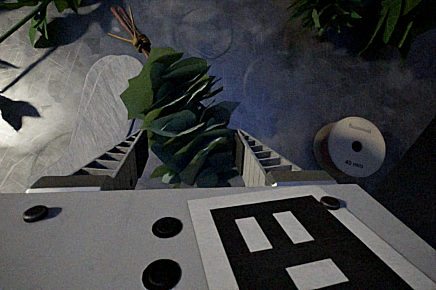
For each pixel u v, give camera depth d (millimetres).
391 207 1324
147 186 362
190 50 401
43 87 371
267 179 105
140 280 52
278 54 414
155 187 363
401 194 1340
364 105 414
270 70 408
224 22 414
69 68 378
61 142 361
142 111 190
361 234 67
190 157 178
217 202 78
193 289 51
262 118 394
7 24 380
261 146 149
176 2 411
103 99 371
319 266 57
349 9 353
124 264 56
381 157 355
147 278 52
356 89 417
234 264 56
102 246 61
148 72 174
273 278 53
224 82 398
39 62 376
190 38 404
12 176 348
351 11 350
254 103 397
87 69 381
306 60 417
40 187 90
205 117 197
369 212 76
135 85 170
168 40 400
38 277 52
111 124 366
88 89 374
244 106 395
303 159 390
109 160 123
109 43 390
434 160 1388
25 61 374
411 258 60
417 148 1390
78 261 56
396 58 433
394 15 329
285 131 394
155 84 192
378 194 1328
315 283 52
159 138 185
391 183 1344
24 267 54
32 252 58
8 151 352
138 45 211
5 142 354
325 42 425
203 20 411
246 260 58
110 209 74
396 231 69
